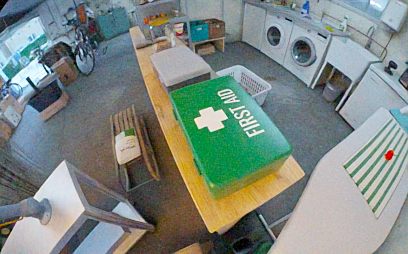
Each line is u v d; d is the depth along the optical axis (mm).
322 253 315
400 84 925
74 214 430
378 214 346
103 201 1211
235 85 312
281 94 1925
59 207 435
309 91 2002
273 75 2154
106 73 2343
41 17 1667
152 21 413
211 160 225
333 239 330
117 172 1091
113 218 620
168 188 1300
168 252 1043
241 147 236
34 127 1746
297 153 1480
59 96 1777
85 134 1604
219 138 244
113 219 623
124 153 1123
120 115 1430
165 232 1119
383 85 1039
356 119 1541
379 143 486
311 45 1597
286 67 2251
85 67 2655
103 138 1566
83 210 442
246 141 242
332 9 1369
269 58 2449
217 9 2075
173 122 359
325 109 1826
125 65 2427
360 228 336
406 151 470
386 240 331
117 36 3651
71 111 1855
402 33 752
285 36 1914
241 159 226
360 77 1306
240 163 223
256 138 245
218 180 210
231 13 2234
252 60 2375
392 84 927
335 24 1482
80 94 2070
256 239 1064
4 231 711
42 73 3214
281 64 2310
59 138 1587
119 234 868
